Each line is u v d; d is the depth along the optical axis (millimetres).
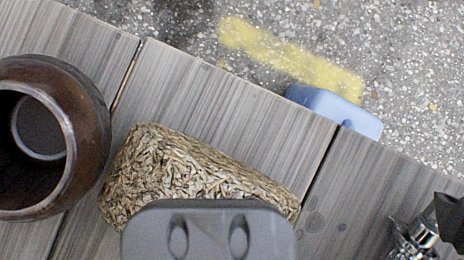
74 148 240
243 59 1158
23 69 242
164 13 1121
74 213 353
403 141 1238
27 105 333
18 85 232
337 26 1177
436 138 1249
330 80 1192
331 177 375
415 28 1204
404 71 1214
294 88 1118
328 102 954
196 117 356
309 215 377
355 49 1190
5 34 331
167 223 141
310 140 370
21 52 334
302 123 367
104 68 343
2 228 348
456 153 1263
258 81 1169
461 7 1214
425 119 1238
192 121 356
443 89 1235
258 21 1151
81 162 246
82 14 337
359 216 382
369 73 1203
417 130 1239
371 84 1207
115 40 342
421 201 388
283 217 143
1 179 279
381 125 980
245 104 360
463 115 1252
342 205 379
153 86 349
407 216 388
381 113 1220
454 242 282
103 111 278
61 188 241
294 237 142
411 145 1242
